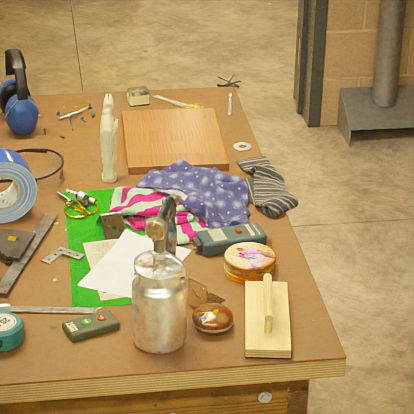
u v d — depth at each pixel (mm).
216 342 2100
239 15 6046
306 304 2210
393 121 4743
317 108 4852
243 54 5581
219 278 2284
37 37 5730
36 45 5638
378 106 4779
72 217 2468
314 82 4792
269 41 5734
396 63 4684
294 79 5070
